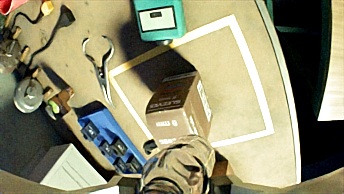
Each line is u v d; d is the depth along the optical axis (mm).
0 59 336
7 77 429
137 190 86
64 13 294
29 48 394
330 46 221
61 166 399
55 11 316
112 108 405
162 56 310
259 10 229
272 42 246
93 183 463
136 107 383
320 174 1389
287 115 297
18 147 416
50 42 355
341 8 178
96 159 551
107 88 361
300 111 1152
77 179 425
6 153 371
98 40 326
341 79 235
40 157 463
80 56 357
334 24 198
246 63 275
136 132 423
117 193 80
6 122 400
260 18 234
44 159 449
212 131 361
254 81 286
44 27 345
